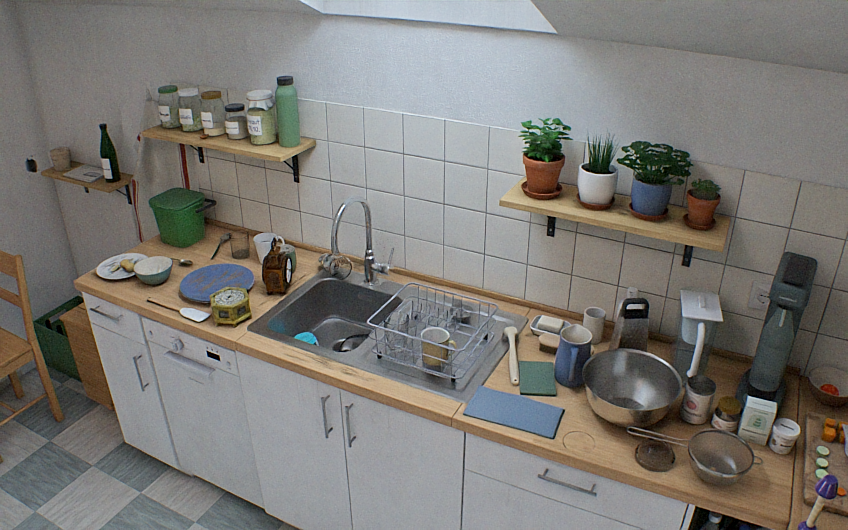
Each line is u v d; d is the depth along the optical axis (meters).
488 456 1.835
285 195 2.591
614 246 2.063
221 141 2.401
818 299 1.833
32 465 2.795
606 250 2.080
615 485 1.676
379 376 1.957
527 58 1.947
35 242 3.275
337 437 2.099
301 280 2.435
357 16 2.127
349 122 2.317
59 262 3.432
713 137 1.798
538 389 1.893
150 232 3.013
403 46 2.111
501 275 2.295
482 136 2.112
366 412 1.985
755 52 1.597
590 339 1.858
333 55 2.241
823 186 1.706
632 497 1.668
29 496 2.639
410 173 2.291
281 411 2.176
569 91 1.932
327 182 2.470
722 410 1.709
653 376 1.849
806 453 1.631
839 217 1.718
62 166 3.023
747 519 1.512
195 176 2.773
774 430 1.649
